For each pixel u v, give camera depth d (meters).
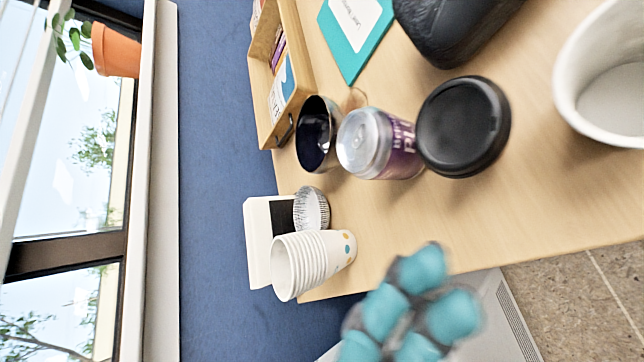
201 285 0.472
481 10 0.156
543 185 0.177
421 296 0.070
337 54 0.381
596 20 0.108
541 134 0.178
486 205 0.208
